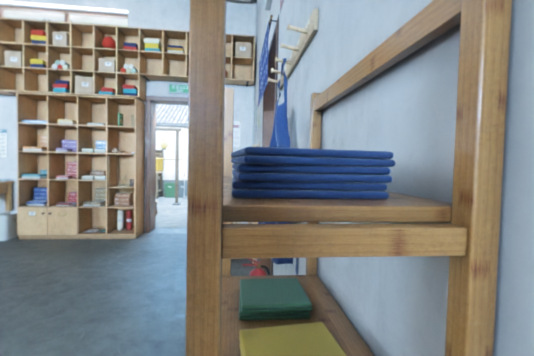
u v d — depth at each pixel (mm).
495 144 291
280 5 1925
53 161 4096
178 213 6311
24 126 4049
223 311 698
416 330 435
